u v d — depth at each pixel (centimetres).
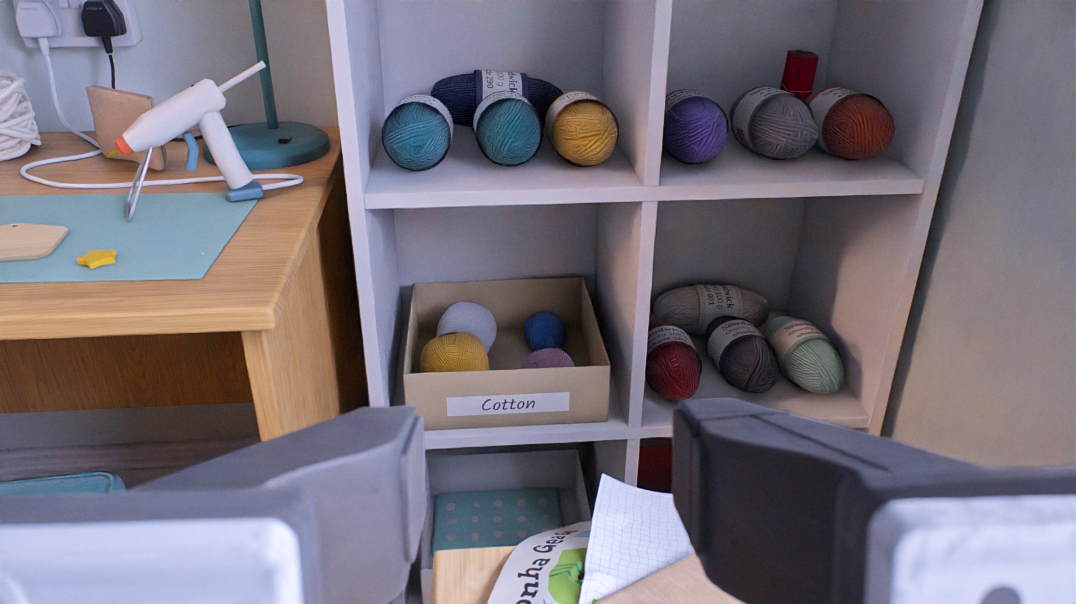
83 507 5.8
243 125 112.2
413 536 11.4
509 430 109.8
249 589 5.2
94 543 5.3
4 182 97.9
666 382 110.3
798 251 135.3
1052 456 83.4
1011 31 87.2
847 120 97.7
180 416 144.6
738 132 105.5
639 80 94.6
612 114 100.2
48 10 108.1
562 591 40.7
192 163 88.8
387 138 93.5
